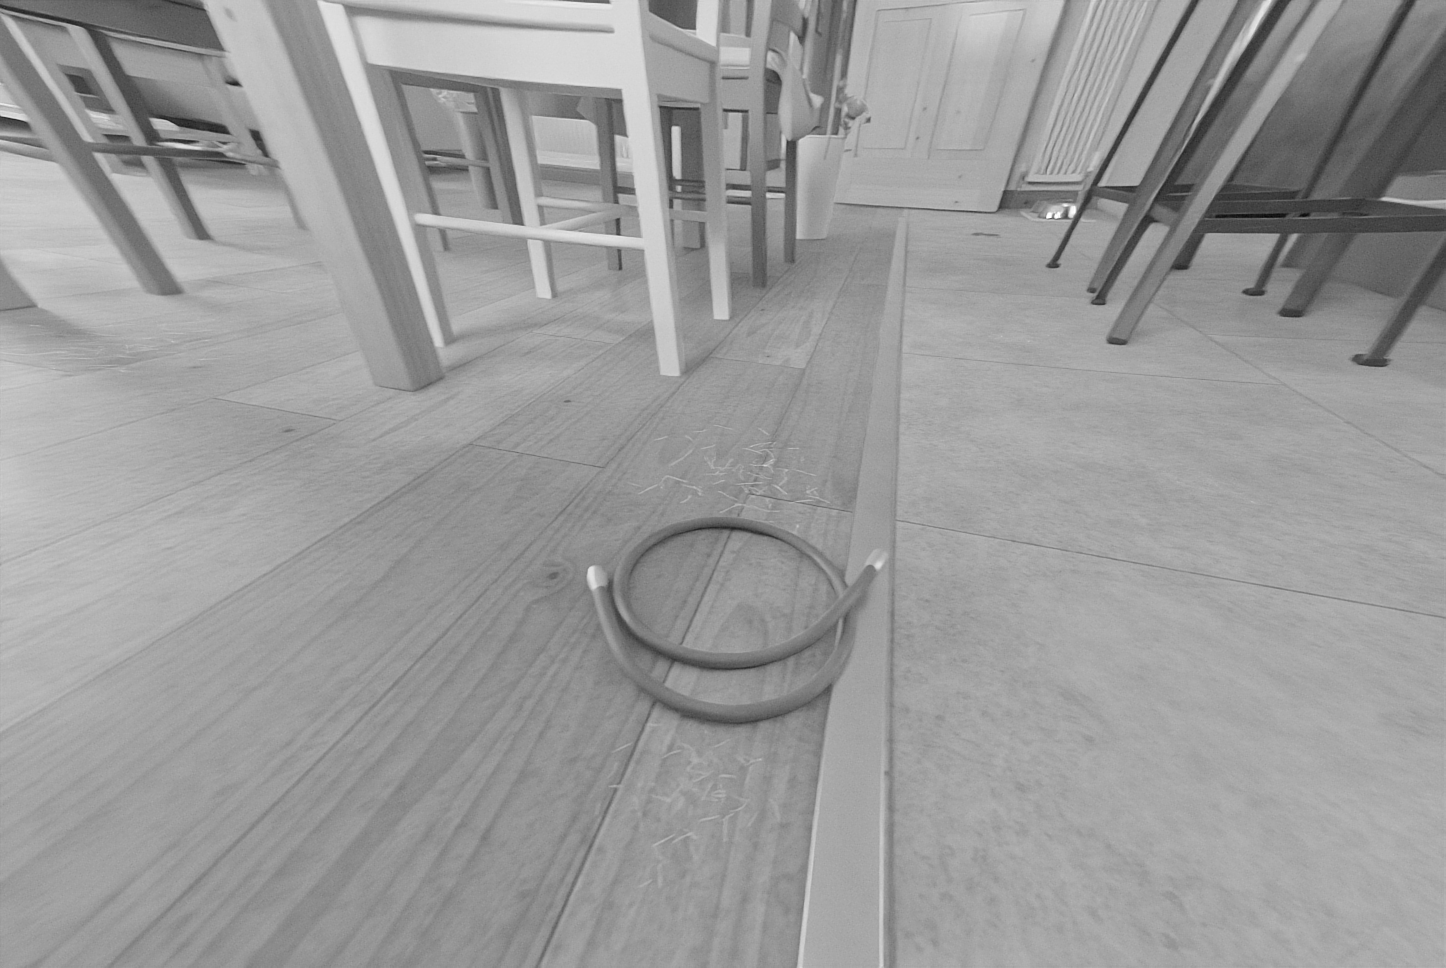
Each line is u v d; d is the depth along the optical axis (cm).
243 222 179.9
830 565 51.6
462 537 55.2
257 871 31.6
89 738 38.0
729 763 36.5
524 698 40.1
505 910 29.9
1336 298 144.1
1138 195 141.5
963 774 36.7
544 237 87.3
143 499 58.9
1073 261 189.7
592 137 351.5
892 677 42.7
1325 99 229.9
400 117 152.3
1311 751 40.2
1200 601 51.8
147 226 162.4
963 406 87.3
